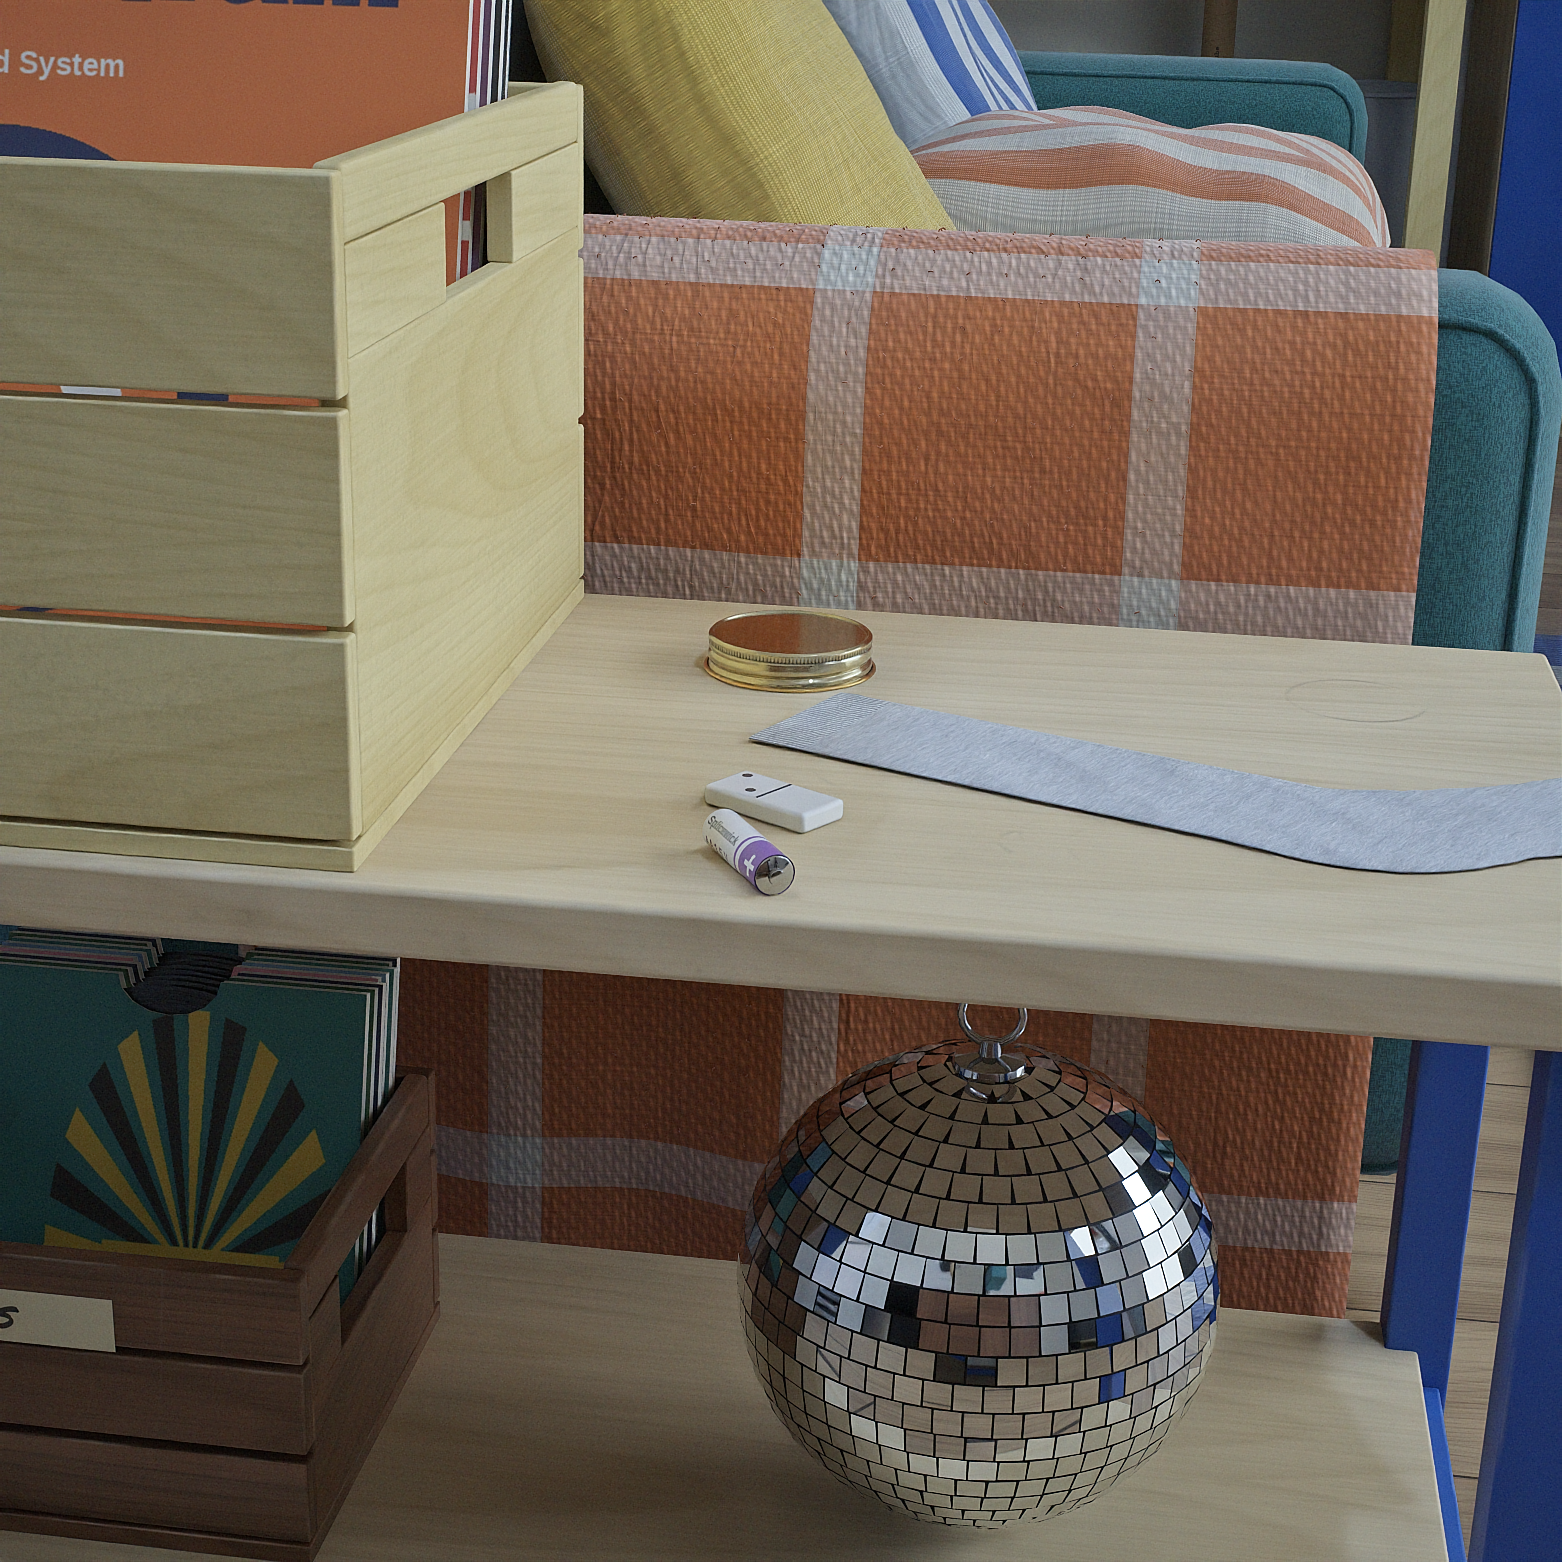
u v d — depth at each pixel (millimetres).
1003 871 904
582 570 1215
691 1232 1387
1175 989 847
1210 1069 1318
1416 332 1199
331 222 815
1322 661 1154
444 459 963
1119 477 1230
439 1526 1105
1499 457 1217
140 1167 1183
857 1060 1338
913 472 1242
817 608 1215
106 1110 1183
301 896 881
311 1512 1071
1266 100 2575
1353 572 1228
